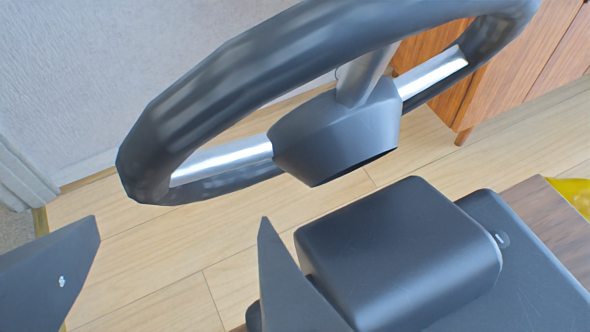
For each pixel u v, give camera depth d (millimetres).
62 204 1105
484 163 1131
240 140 243
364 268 229
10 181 991
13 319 94
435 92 322
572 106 1235
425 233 240
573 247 340
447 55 275
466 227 238
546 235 347
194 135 155
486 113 930
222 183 315
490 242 231
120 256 1015
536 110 1231
